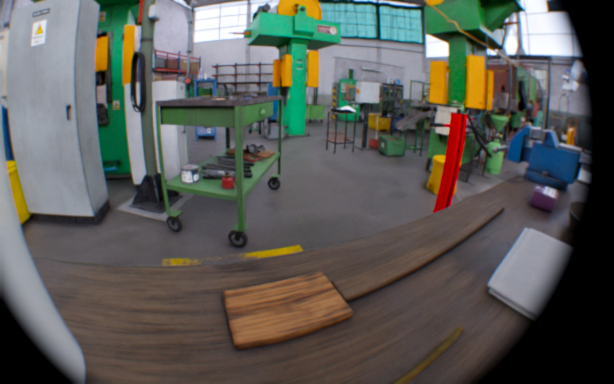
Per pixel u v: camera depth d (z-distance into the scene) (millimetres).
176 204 2099
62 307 114
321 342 129
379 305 159
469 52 3082
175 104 1397
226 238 1641
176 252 1416
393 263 201
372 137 5648
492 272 159
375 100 4296
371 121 6851
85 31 1353
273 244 1593
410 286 175
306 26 4864
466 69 3103
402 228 277
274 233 1734
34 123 1224
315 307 157
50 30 1130
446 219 284
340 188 2596
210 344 125
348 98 8308
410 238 253
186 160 3154
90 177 1542
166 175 2391
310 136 5626
